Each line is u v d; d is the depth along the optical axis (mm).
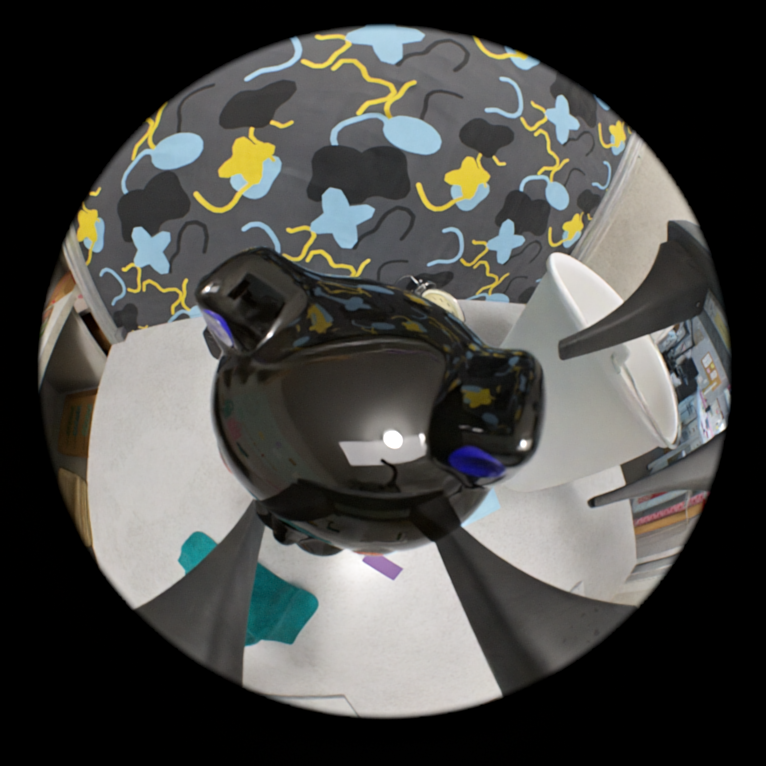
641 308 57
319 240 392
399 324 53
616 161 228
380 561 273
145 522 199
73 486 201
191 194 226
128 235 205
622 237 485
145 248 249
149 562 161
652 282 53
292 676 120
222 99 112
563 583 259
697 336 1873
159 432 290
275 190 287
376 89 174
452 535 66
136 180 138
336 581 249
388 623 219
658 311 52
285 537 55
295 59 95
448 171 319
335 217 362
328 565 261
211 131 153
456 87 171
